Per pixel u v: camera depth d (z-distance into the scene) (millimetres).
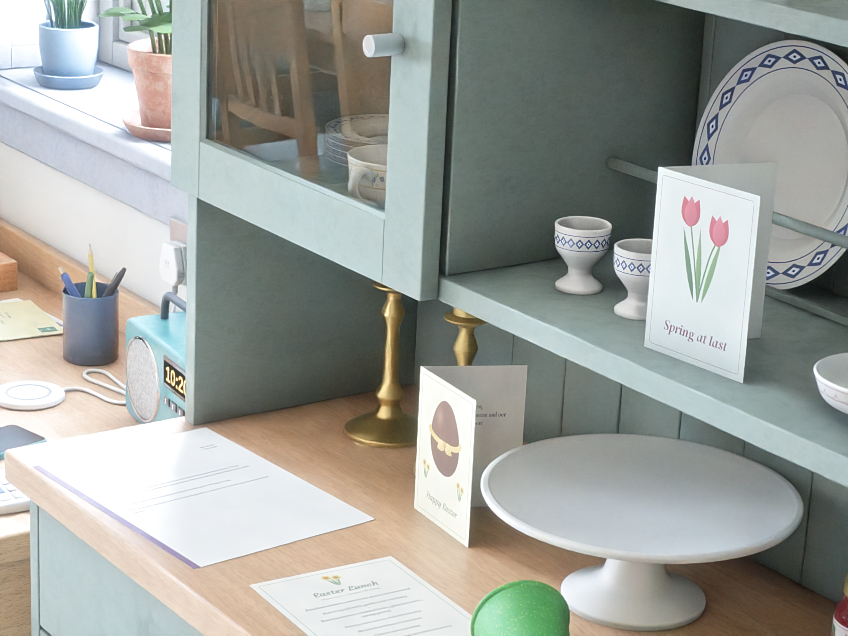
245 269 2282
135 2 3377
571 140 1920
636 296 1789
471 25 1819
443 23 1804
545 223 1929
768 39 1910
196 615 1905
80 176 3089
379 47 1820
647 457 1986
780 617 1910
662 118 1976
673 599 1900
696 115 2001
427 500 2087
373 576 1954
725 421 1599
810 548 1958
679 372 1661
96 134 2987
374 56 1826
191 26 2136
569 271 1856
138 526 2038
